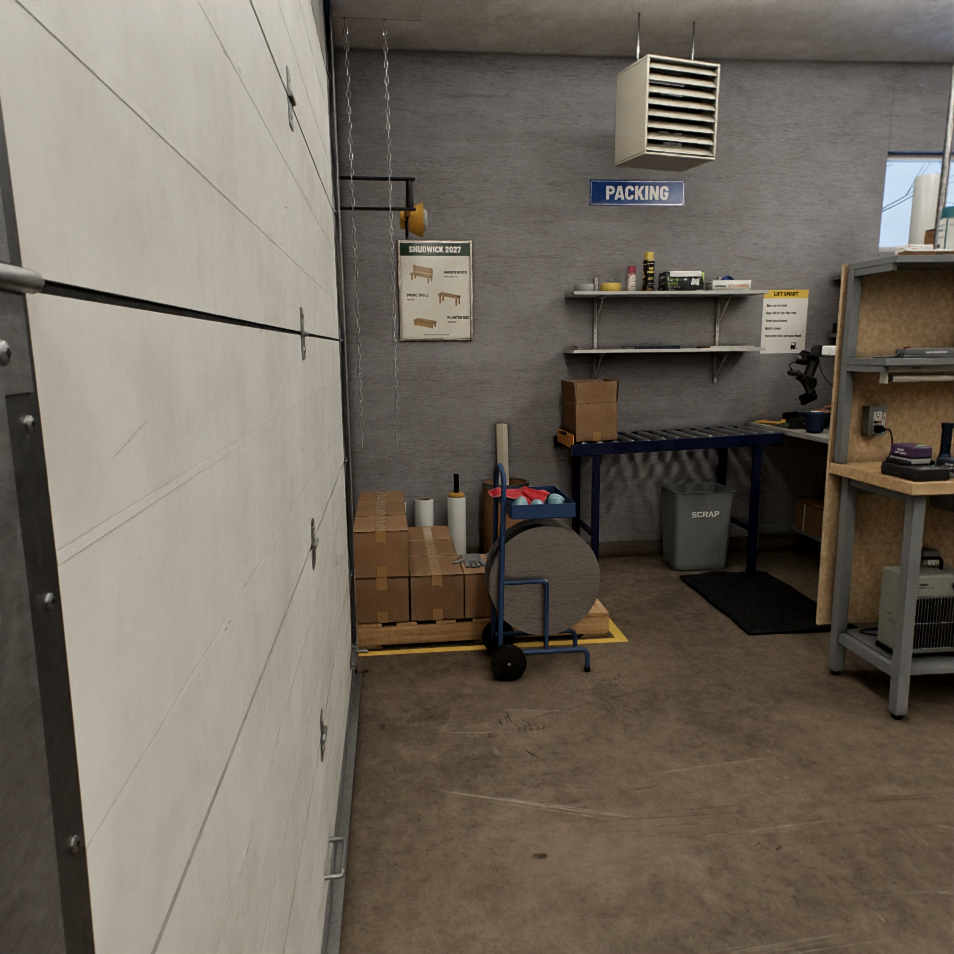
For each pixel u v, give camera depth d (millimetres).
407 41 4290
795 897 1955
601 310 4807
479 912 1906
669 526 4799
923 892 1977
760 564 4880
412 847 2152
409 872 2051
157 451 605
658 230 4763
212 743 757
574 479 4911
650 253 4583
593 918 1884
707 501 4665
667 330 4880
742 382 4999
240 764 887
